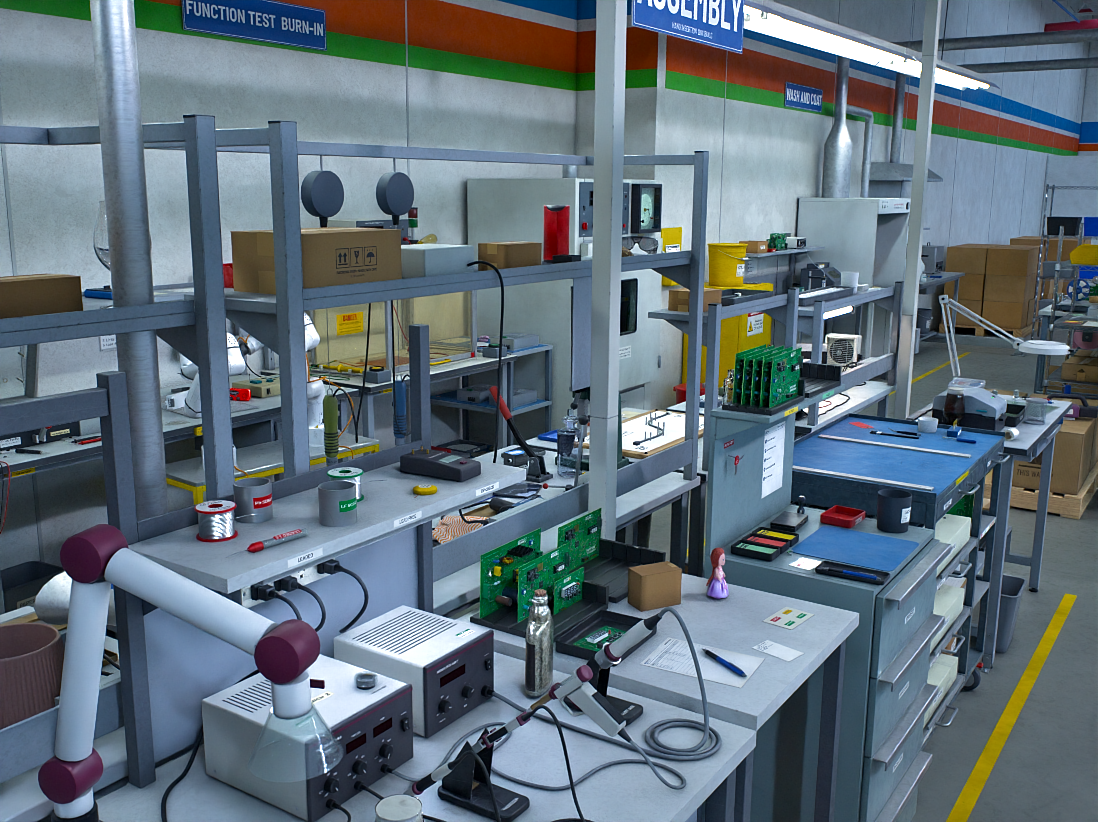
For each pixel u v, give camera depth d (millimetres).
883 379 10490
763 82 8691
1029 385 10221
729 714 1953
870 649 2507
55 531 4634
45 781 1497
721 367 7882
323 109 5628
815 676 2588
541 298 6468
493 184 6525
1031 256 13346
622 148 2629
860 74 10623
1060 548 5573
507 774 1725
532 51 7105
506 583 2380
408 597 2199
